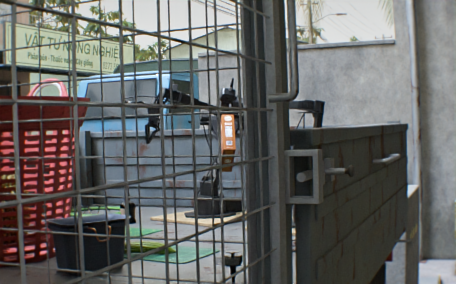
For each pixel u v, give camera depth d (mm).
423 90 5108
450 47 5002
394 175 2177
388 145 2047
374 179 1741
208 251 1935
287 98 976
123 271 1704
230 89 2133
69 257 1653
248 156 1120
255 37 987
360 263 1567
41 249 1853
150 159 3118
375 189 1787
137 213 2888
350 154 1458
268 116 1059
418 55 5028
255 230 1125
